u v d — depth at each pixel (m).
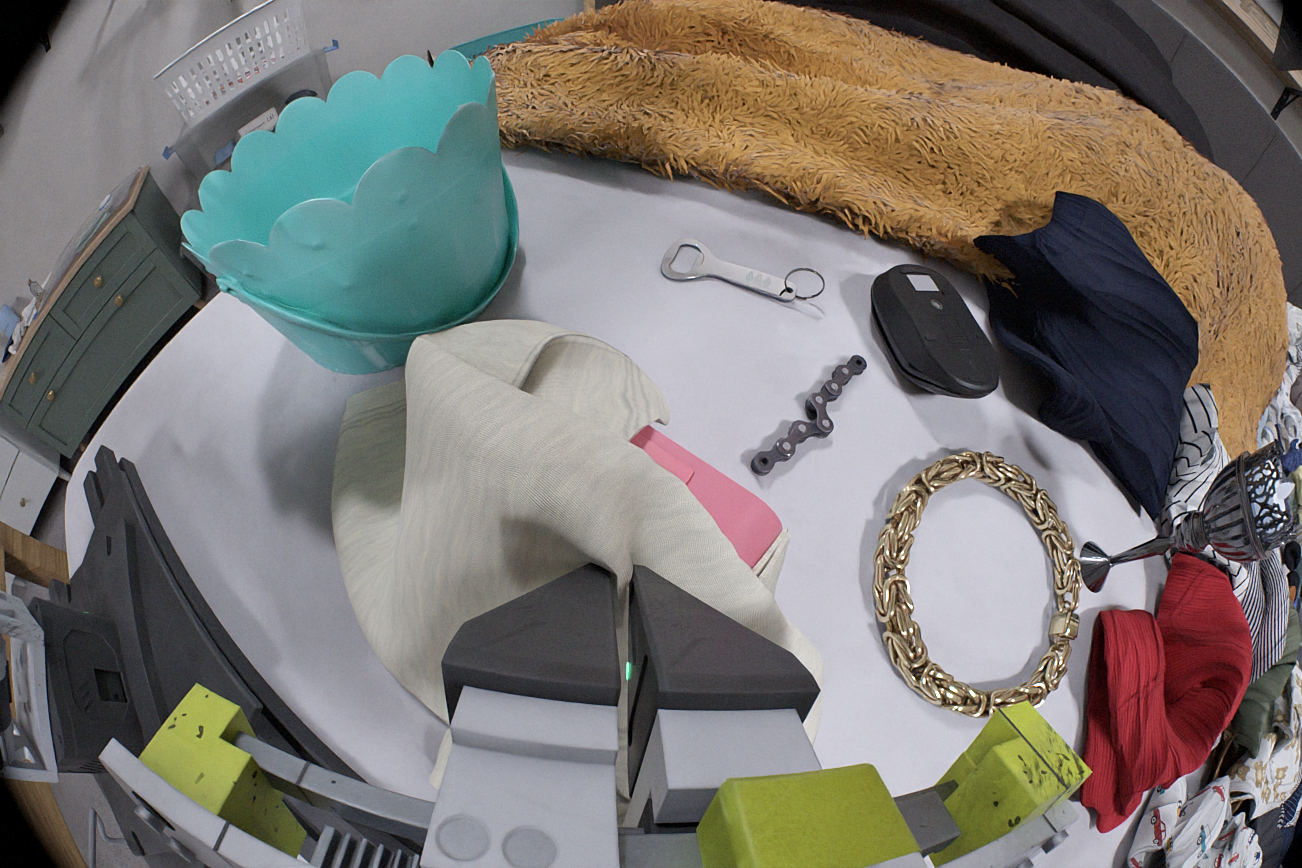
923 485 0.214
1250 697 0.108
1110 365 0.223
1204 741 0.091
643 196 0.308
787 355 0.253
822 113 0.277
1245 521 0.087
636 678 0.079
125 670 0.086
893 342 0.247
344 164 0.228
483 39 1.282
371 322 0.189
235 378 0.219
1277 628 0.095
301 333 0.179
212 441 0.198
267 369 0.224
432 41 1.149
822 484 0.221
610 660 0.062
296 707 0.147
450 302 0.218
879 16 0.401
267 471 0.196
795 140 0.296
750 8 0.344
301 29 0.565
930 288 0.244
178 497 0.179
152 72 0.363
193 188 0.815
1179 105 0.293
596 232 0.286
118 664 0.083
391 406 0.214
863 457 0.229
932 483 0.210
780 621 0.125
